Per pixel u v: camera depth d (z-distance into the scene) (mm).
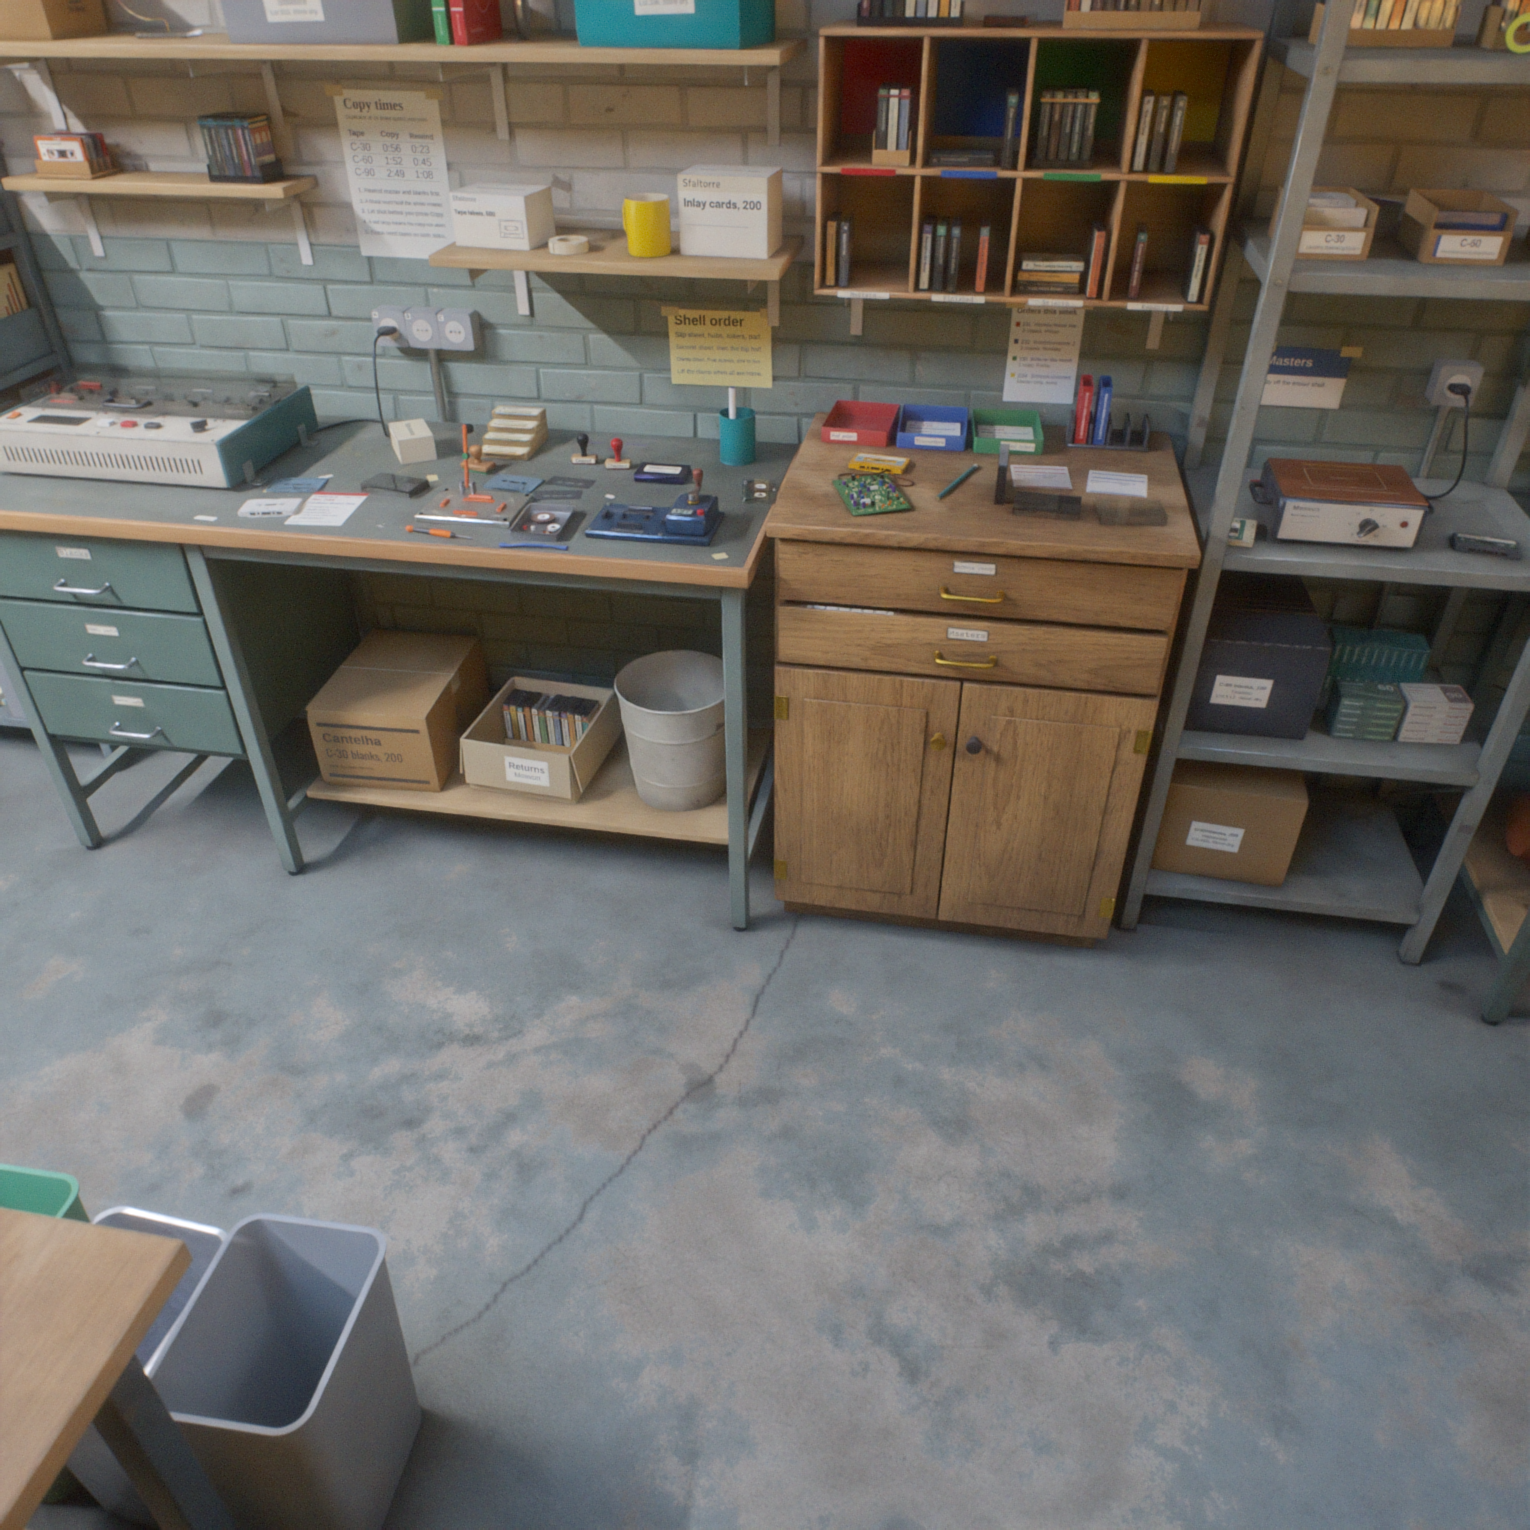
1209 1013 2312
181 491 2279
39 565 2286
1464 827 2216
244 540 2133
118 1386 1044
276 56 1989
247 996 2361
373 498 2247
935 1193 1986
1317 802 2650
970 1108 2129
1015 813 2233
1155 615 1960
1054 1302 1828
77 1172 2028
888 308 2313
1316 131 1639
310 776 2715
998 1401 1706
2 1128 2103
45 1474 890
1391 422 2260
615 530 2087
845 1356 1761
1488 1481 1615
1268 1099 2142
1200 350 2249
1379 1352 1762
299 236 2435
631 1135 2085
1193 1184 1998
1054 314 2258
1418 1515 1581
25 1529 1386
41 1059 2231
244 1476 1383
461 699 2712
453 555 2071
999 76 2047
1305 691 2185
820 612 2071
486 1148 2064
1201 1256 1890
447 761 2655
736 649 2110
